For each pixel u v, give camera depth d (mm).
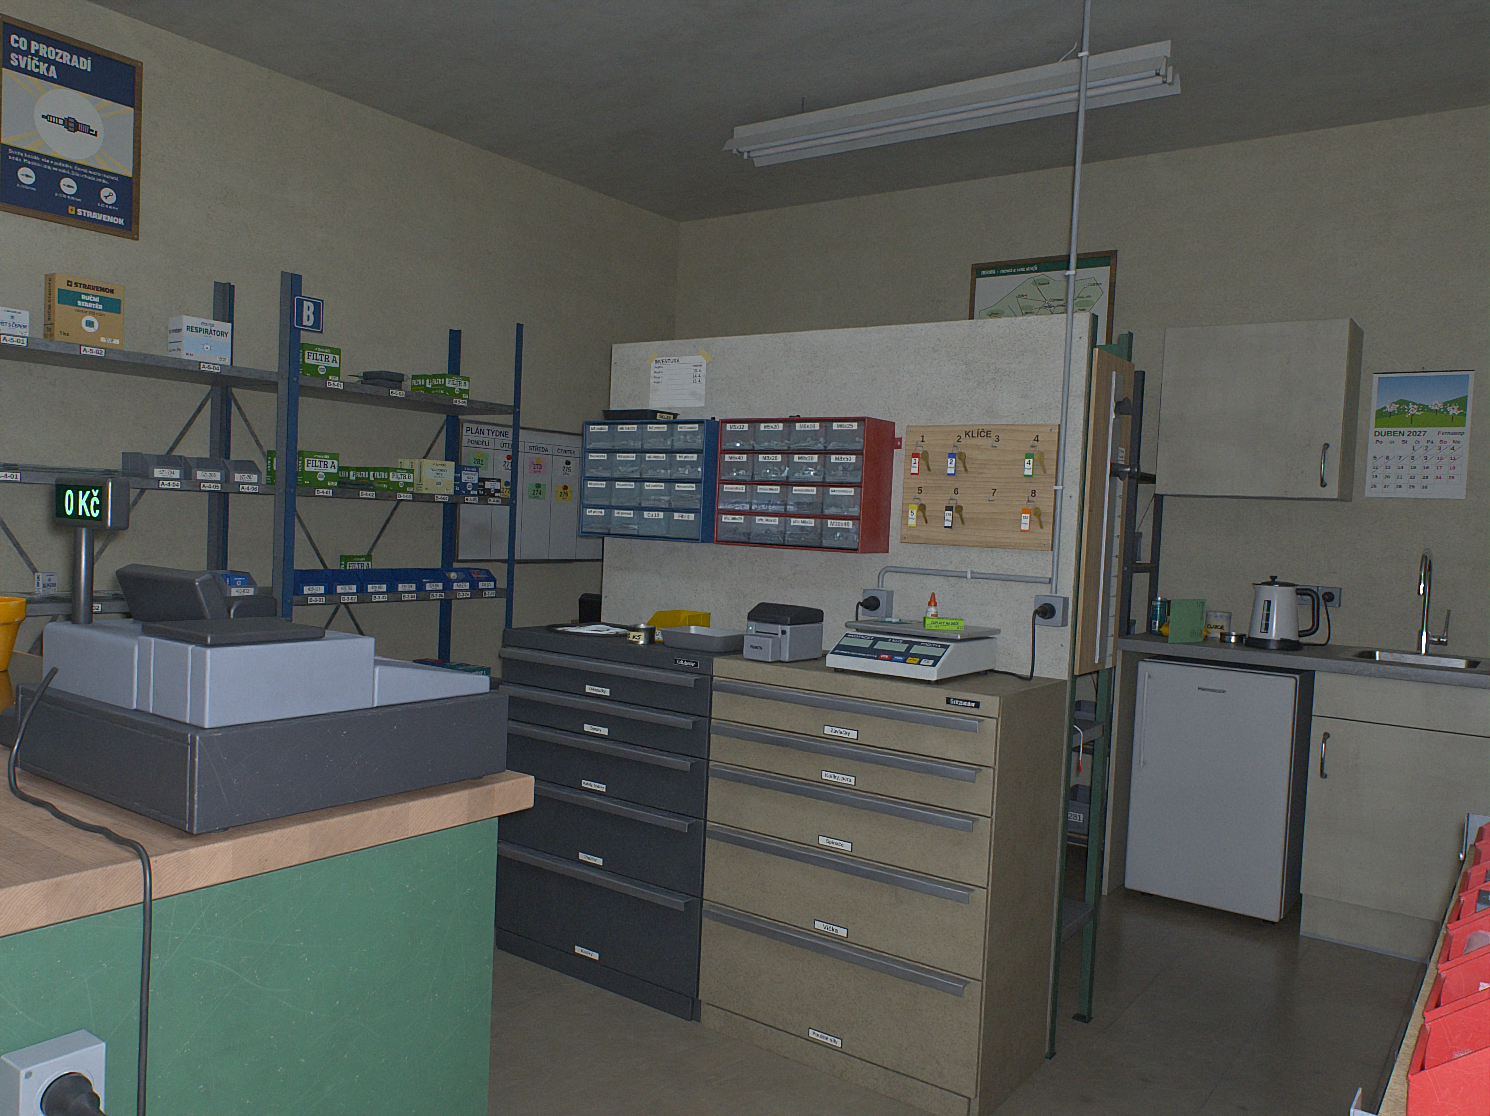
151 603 1381
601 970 3028
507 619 4496
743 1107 2452
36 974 1002
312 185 4145
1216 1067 2739
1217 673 3778
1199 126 4116
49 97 3418
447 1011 1385
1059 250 4658
